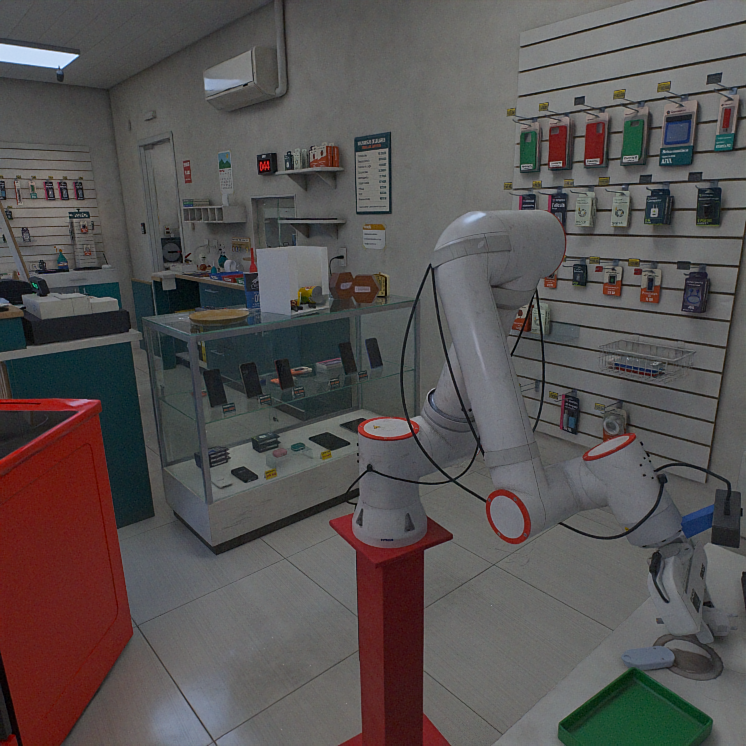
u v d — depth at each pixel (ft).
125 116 20.600
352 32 11.016
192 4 12.882
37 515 4.708
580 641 6.212
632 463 2.564
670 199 7.114
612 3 7.339
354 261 12.304
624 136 7.346
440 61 9.569
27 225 20.527
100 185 21.854
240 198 15.483
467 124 9.399
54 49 15.830
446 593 7.021
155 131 18.867
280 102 13.242
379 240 11.562
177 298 17.429
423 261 10.751
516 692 5.573
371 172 11.318
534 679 5.723
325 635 6.362
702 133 6.798
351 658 6.030
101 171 21.781
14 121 19.728
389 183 11.000
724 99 6.502
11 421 5.131
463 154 9.577
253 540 8.234
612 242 7.877
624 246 7.762
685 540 2.700
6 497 4.334
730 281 6.873
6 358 7.212
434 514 8.839
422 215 10.546
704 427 7.423
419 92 10.040
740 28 6.323
